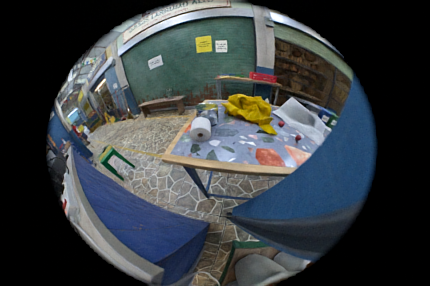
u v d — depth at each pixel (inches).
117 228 3.05
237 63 50.95
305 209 2.58
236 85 66.94
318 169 2.68
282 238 2.13
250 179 37.96
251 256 8.31
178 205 31.78
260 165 8.40
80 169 7.57
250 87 65.42
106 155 29.27
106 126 107.07
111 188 16.28
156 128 71.74
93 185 7.69
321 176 2.38
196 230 12.86
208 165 8.89
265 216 6.48
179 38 34.49
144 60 49.59
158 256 2.25
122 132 77.13
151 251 2.53
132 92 81.74
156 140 60.61
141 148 56.25
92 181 8.85
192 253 8.08
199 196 34.51
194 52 46.90
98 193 6.77
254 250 10.55
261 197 9.18
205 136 10.42
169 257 2.79
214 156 9.52
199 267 11.65
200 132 9.95
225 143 10.67
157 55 47.23
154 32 22.48
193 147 10.57
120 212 6.60
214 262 13.73
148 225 7.56
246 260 7.36
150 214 13.82
